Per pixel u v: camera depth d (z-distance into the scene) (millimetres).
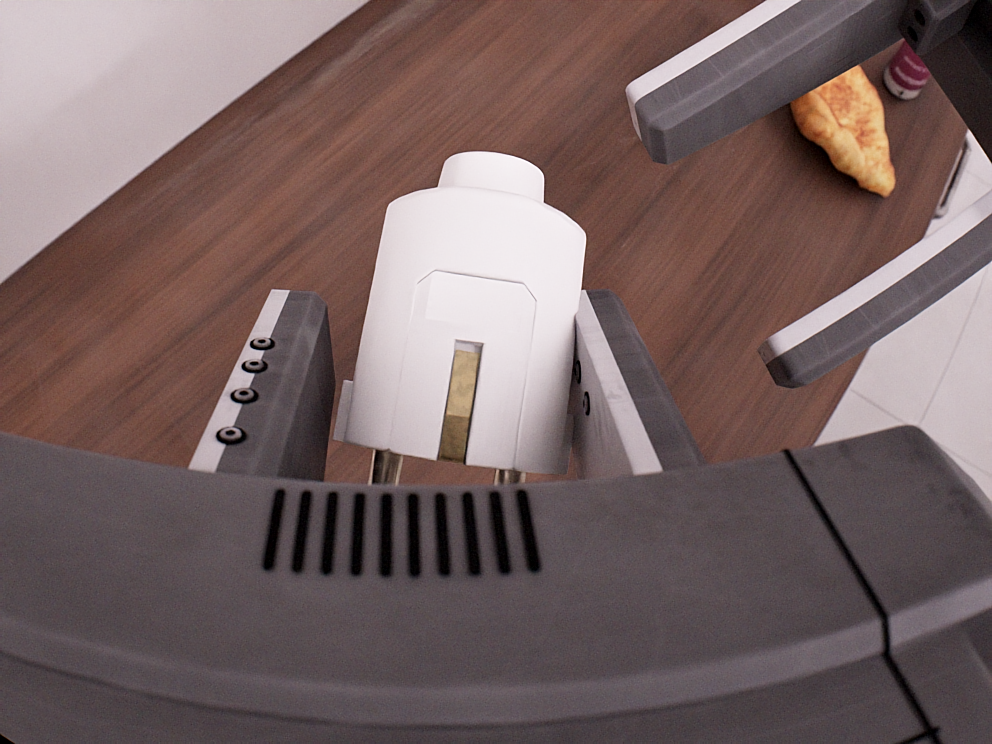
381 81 526
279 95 510
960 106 138
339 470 348
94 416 345
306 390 94
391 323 105
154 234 430
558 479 355
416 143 495
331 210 456
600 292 119
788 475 55
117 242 422
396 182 474
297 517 51
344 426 106
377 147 490
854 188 490
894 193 488
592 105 525
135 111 431
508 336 102
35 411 339
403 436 94
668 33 575
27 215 390
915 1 121
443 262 108
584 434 100
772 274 445
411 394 97
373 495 55
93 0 365
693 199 480
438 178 478
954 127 530
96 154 419
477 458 92
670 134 120
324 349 111
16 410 336
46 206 400
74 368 363
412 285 107
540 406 100
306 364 97
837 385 393
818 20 115
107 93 404
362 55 539
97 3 368
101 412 348
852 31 121
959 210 1403
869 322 93
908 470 53
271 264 427
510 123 511
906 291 93
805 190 488
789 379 94
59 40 357
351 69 530
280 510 51
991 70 124
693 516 52
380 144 492
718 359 406
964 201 1418
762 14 119
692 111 117
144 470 53
